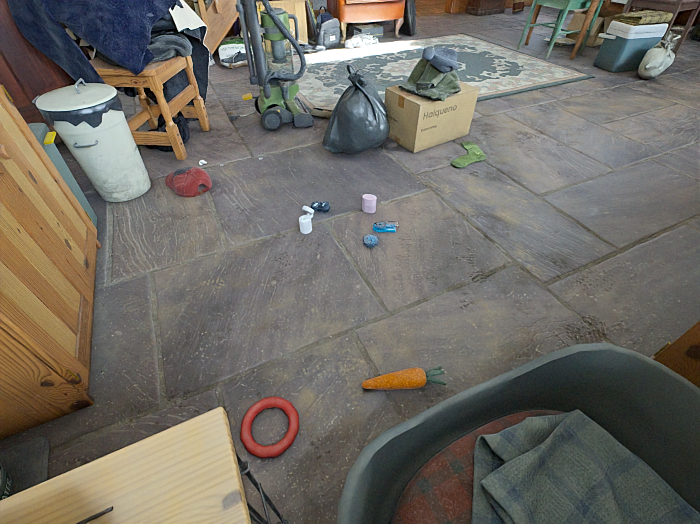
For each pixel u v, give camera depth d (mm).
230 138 2099
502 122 2266
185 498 266
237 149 2001
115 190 1579
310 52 3372
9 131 959
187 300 1207
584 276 1289
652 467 806
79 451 865
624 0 4632
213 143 2052
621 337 1101
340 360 1044
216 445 293
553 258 1360
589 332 1115
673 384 741
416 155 1950
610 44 2966
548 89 2706
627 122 2269
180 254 1375
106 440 884
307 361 1043
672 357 834
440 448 824
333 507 784
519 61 3197
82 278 1087
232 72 3007
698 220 1532
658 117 2328
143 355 1056
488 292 1235
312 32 3664
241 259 1354
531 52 3459
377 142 1871
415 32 3892
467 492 733
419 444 834
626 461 758
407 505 721
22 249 834
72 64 1538
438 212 1574
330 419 921
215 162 1892
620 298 1215
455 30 4144
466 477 752
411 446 812
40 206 991
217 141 2071
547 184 1737
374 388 964
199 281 1271
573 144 2048
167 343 1085
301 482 819
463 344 1084
